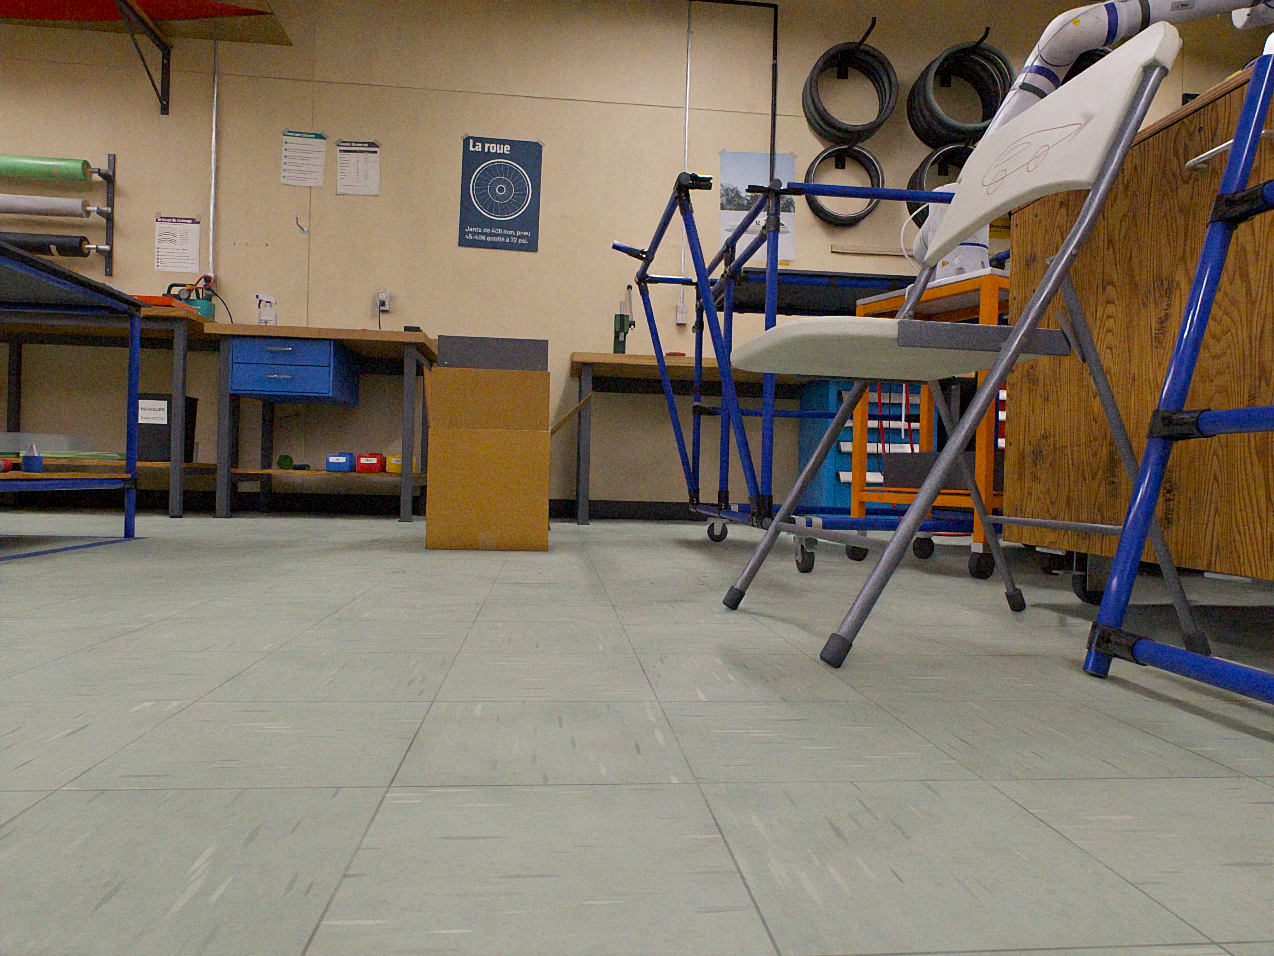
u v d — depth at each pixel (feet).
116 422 13.868
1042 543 5.133
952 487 7.215
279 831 1.728
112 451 13.864
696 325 10.084
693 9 14.837
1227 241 3.356
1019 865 1.663
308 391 12.030
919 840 1.767
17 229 13.696
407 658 3.351
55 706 2.566
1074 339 3.682
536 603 4.865
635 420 14.763
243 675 3.008
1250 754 2.409
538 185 14.565
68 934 1.331
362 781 2.017
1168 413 3.309
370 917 1.405
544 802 1.918
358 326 14.265
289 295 14.145
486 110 14.471
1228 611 5.297
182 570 5.945
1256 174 3.632
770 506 6.753
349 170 14.234
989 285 6.707
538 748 2.294
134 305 8.281
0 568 5.787
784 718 2.648
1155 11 7.386
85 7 13.239
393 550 7.846
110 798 1.874
